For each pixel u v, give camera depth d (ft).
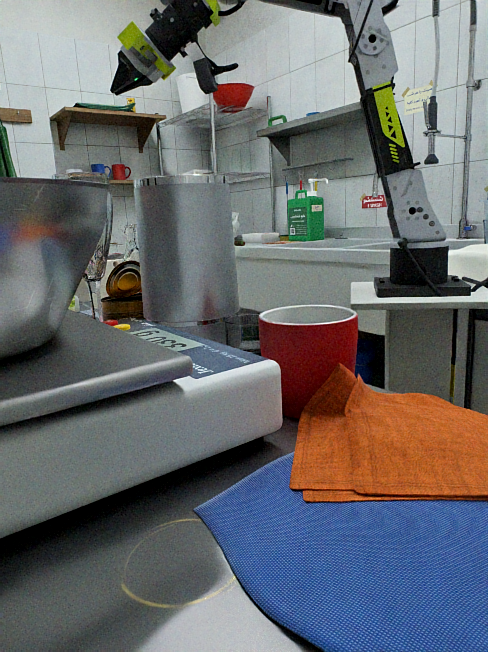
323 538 0.876
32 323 1.039
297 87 8.764
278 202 9.731
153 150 10.398
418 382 2.675
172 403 1.021
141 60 2.485
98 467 0.941
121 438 0.961
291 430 1.330
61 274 1.038
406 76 7.010
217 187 1.781
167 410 1.015
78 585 0.798
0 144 8.551
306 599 0.735
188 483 1.090
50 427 0.883
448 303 2.347
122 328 1.621
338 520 0.926
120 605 0.752
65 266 1.036
